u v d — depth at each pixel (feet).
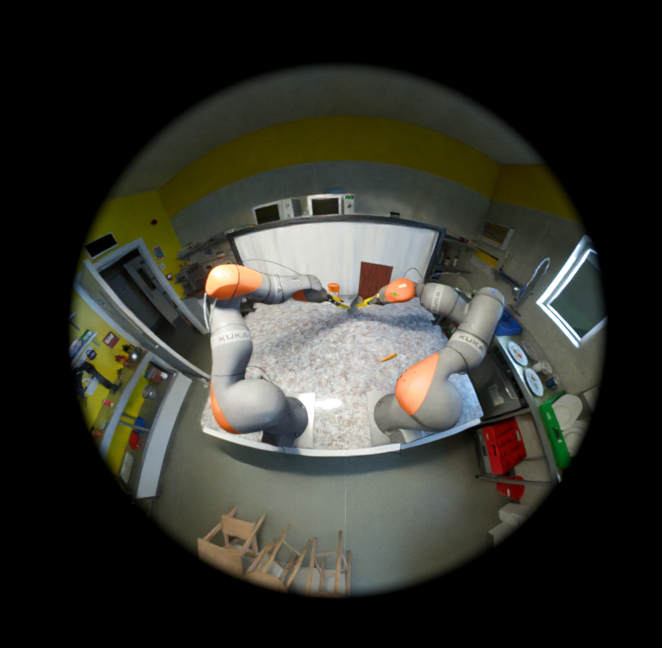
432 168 2.566
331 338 3.296
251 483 2.498
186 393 4.049
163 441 2.230
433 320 3.612
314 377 2.624
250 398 0.978
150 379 2.781
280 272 3.878
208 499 1.685
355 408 2.202
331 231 3.032
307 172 3.118
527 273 2.220
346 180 3.372
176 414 3.260
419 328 3.457
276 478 2.751
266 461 3.091
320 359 2.906
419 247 3.248
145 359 2.386
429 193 3.321
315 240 3.214
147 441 1.601
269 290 1.555
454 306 1.414
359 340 3.236
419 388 1.060
